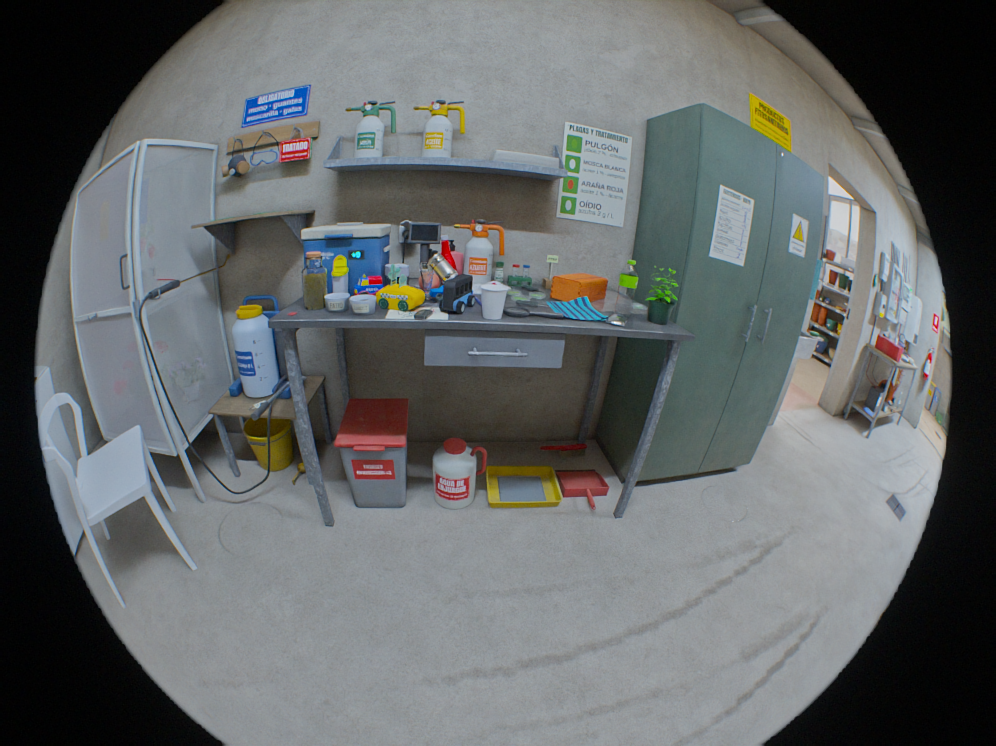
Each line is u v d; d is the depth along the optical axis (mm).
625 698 738
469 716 700
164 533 1011
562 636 980
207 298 1341
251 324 1320
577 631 996
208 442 1653
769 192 1097
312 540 1242
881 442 2026
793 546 1225
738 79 1204
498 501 1581
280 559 1119
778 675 619
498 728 665
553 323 1054
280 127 1149
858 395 2502
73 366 1029
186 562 892
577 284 1277
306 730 528
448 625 1002
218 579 937
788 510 1466
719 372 1447
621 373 1773
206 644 662
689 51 1143
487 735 640
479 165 1217
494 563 1266
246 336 1308
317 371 1695
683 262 1234
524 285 1493
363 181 1349
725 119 955
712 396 1500
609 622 1023
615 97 1284
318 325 947
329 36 985
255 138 1143
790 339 1434
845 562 1004
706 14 979
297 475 1572
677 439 1581
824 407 2641
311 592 1023
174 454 1099
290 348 992
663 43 1130
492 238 1536
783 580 1055
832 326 3935
